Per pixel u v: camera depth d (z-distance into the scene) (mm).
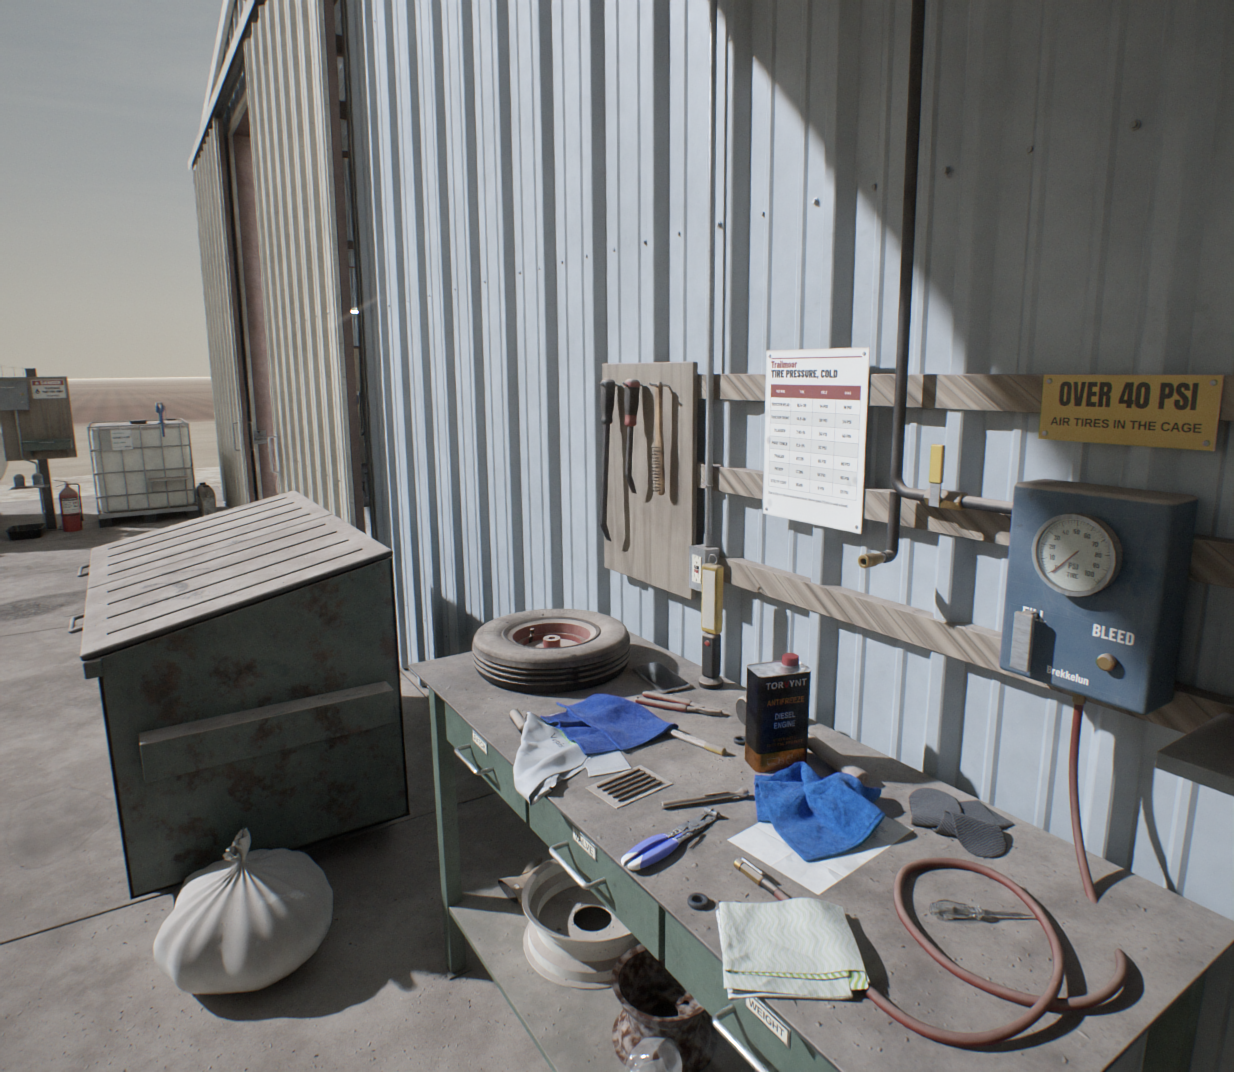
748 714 1475
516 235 2732
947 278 1368
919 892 1110
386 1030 1955
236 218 7789
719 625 1823
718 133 1818
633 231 2144
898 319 1365
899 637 1489
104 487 8557
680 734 1586
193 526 3537
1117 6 1091
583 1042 1660
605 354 2321
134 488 8716
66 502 8294
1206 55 999
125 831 2264
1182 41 1008
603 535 2420
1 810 2954
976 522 1328
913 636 1461
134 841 2281
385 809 2702
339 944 2257
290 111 4774
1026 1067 823
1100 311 1159
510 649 1847
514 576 2971
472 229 2990
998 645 1316
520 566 2963
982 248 1288
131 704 2227
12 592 5992
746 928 1024
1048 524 1114
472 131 2926
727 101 1736
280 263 5431
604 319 2303
